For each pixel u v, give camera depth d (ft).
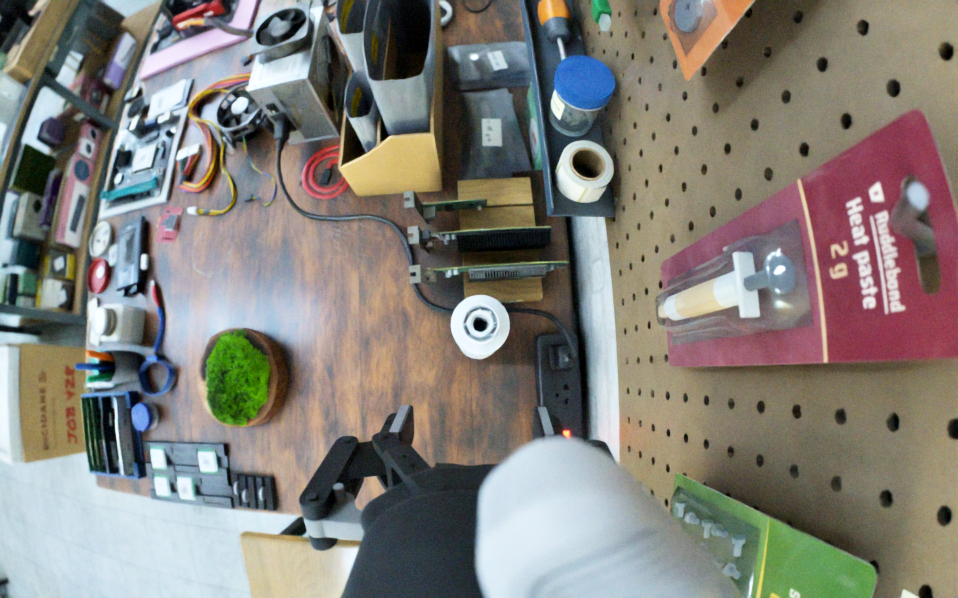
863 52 0.211
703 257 0.557
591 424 1.701
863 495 0.294
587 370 1.745
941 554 0.169
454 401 1.750
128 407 1.674
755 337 0.441
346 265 1.774
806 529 0.383
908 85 0.173
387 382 1.753
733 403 0.599
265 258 1.776
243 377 1.537
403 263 1.774
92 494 4.746
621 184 1.012
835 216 0.278
